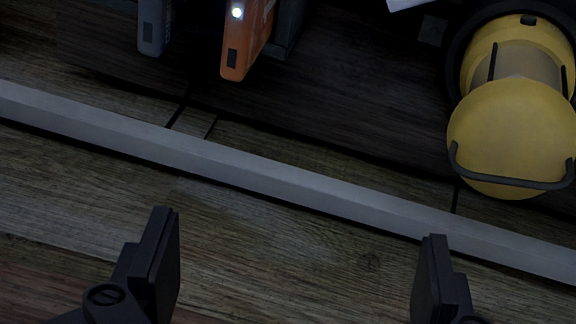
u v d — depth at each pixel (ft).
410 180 2.506
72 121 2.086
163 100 2.493
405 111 2.305
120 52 2.304
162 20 1.697
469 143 1.764
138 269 0.684
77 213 2.040
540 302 2.224
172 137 2.126
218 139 2.407
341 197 2.137
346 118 2.349
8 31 2.525
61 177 2.109
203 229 2.089
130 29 2.248
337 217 2.247
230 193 2.204
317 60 2.233
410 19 2.112
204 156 2.108
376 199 2.166
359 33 2.159
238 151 2.158
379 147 2.403
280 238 2.137
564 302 2.249
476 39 1.995
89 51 2.316
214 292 1.959
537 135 1.719
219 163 2.113
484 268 2.259
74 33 2.282
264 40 1.880
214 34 1.960
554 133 1.720
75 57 2.336
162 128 2.143
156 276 0.689
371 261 2.165
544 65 1.955
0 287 0.914
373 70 2.230
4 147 2.130
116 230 2.035
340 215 2.177
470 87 2.024
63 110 2.087
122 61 2.323
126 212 2.085
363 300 2.064
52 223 1.997
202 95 2.365
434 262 0.769
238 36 1.683
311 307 2.005
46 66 2.460
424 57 2.181
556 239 2.494
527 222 2.513
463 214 2.462
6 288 0.915
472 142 1.759
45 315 0.902
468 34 2.026
